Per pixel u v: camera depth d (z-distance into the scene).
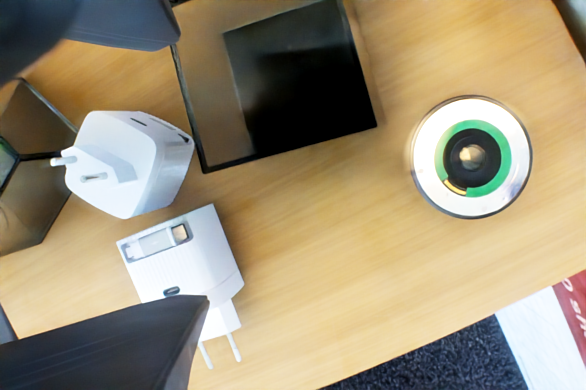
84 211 0.340
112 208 0.281
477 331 1.078
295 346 0.323
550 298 0.597
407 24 0.292
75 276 0.346
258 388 0.330
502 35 0.283
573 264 0.289
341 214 0.310
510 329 0.970
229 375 0.333
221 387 0.335
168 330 0.105
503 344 1.071
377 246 0.308
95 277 0.343
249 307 0.325
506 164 0.270
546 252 0.291
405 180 0.301
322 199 0.311
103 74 0.327
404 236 0.304
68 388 0.076
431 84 0.293
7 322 0.444
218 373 0.334
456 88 0.291
